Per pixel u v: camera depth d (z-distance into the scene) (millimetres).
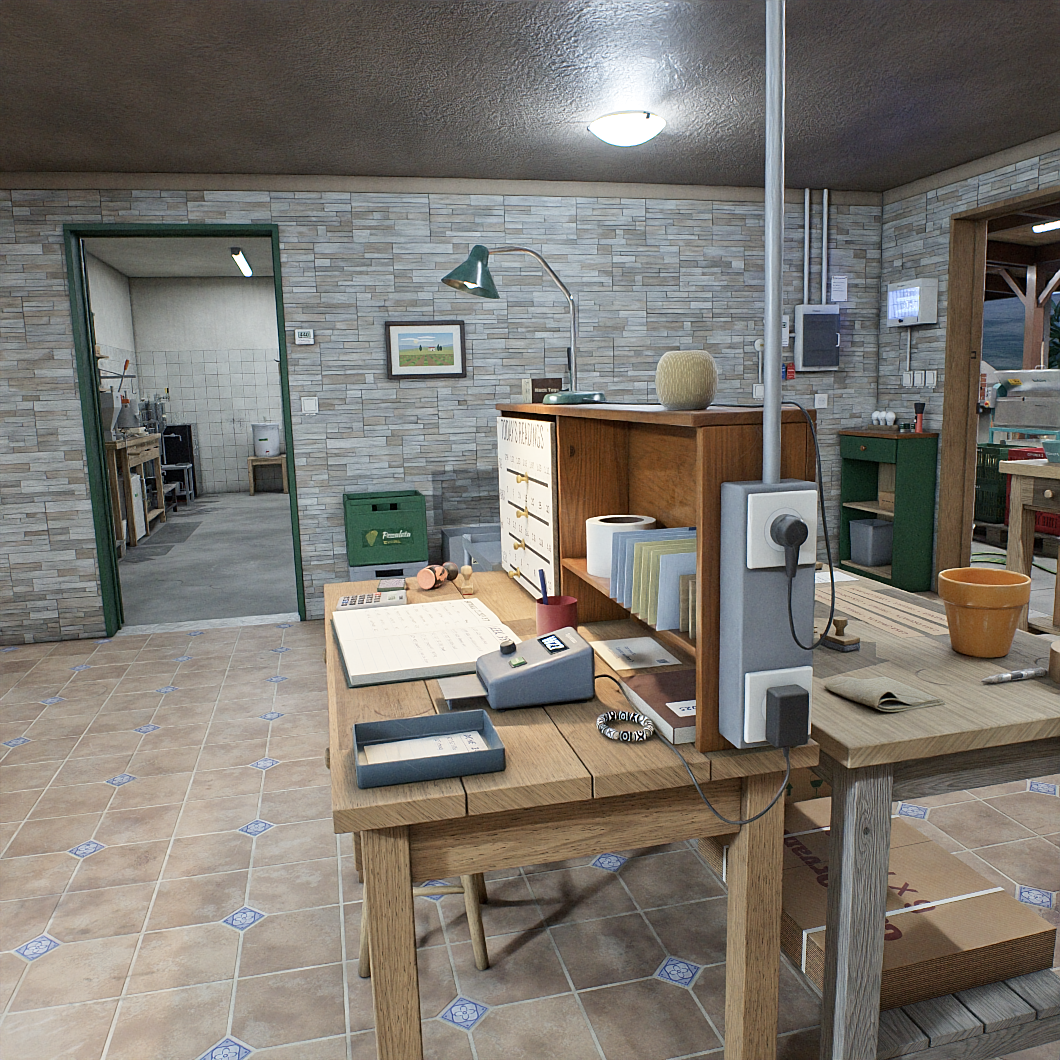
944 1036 1292
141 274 10317
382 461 4679
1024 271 11220
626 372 4919
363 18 2541
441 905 2054
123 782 2759
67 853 2326
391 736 1135
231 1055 1588
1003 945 1392
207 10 2441
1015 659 1416
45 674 3883
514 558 2011
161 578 5922
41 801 2634
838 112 3564
